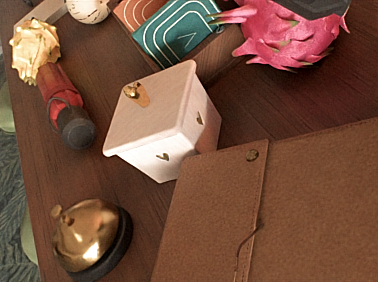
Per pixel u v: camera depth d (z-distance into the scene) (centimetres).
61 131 69.3
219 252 42.8
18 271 227.9
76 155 72.7
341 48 55.3
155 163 55.7
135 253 54.5
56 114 73.2
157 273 45.3
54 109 73.8
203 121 55.5
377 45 52.6
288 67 58.3
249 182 45.6
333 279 36.5
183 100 51.4
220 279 41.2
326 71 54.5
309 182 42.7
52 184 71.8
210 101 57.9
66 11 108.5
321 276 37.2
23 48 90.9
